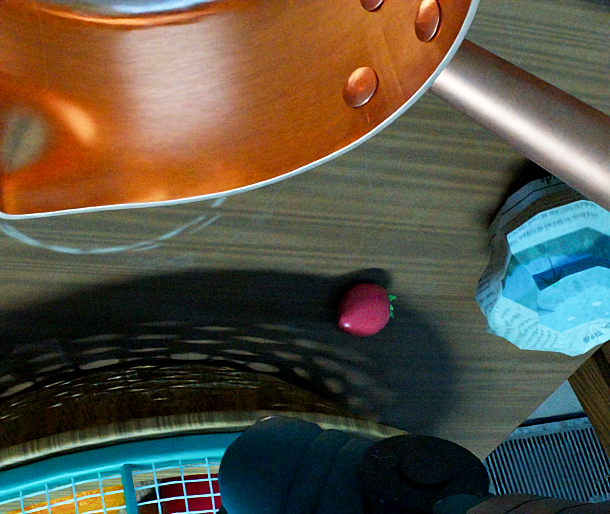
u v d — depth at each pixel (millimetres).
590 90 461
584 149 351
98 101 350
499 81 338
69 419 497
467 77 335
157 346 546
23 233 460
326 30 353
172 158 344
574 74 451
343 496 132
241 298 528
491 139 473
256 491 135
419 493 130
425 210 503
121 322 524
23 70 341
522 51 434
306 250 509
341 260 520
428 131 461
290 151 340
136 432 461
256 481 135
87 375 537
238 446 139
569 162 353
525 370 644
